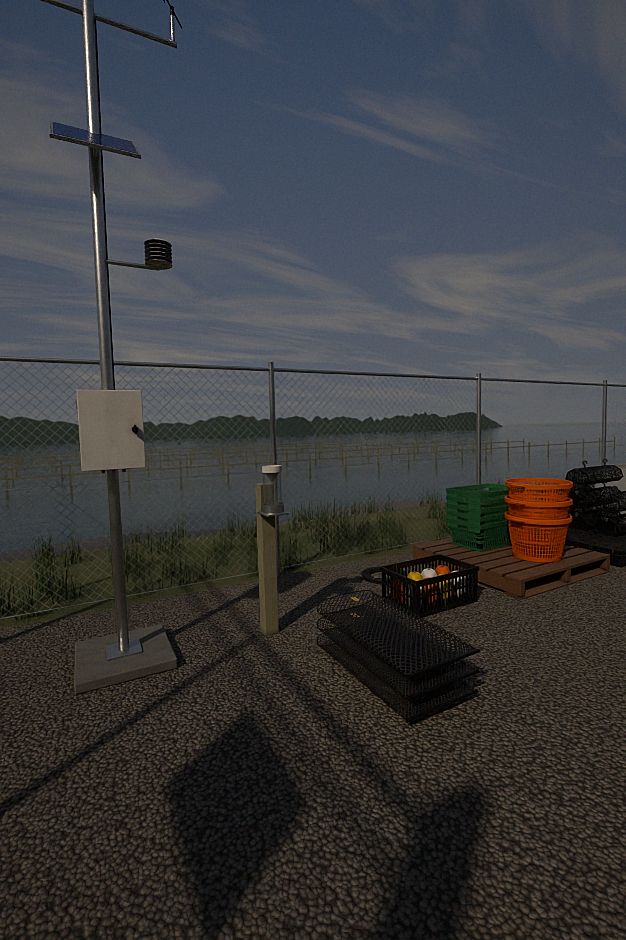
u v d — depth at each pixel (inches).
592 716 73.60
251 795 59.62
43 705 80.85
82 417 83.47
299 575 150.94
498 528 155.02
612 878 46.88
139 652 94.94
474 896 45.65
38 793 60.59
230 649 100.52
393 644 85.04
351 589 136.36
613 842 51.02
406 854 50.57
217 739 70.86
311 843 52.31
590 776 60.95
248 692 83.62
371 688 80.67
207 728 73.59
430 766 63.89
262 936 42.51
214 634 108.25
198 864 50.02
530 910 44.06
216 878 48.36
